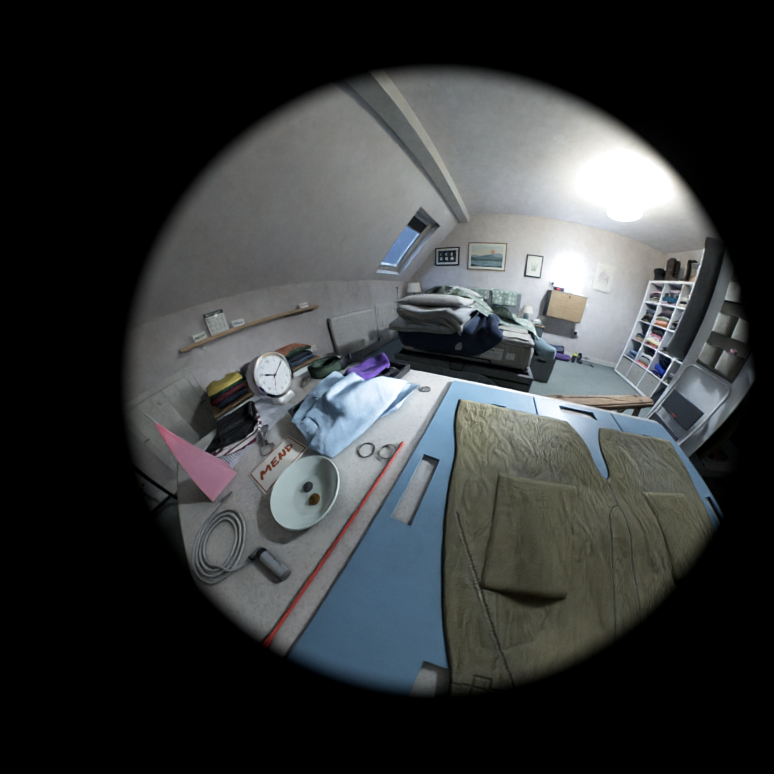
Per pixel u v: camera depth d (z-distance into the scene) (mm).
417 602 76
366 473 200
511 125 379
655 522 75
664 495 97
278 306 1092
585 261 1753
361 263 1690
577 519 119
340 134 324
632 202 477
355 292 1967
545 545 102
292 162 323
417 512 155
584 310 2160
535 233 1860
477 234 2204
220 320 623
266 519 113
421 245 2265
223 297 621
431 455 226
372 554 110
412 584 90
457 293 1864
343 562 101
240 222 387
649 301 1315
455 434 259
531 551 102
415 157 739
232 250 468
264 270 792
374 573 95
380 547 118
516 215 1804
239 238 454
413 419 300
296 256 944
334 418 253
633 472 150
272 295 1004
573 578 69
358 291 2012
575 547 93
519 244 2060
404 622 59
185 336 425
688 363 502
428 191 1215
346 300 1868
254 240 551
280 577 63
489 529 133
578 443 222
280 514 114
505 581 85
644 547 61
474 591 82
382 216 1225
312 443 209
